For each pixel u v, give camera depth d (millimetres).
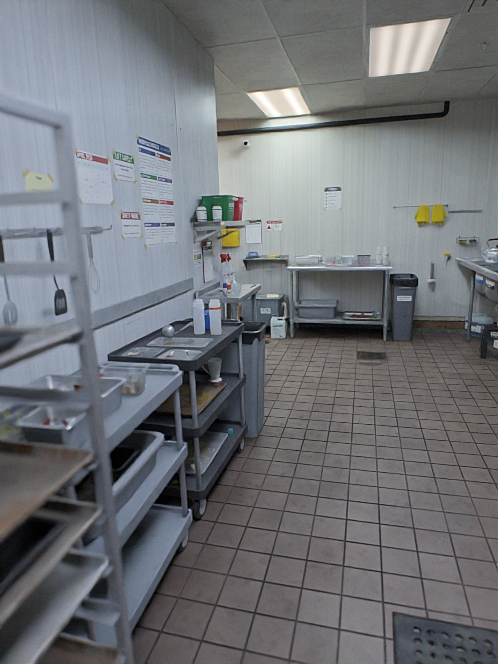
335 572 1831
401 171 5359
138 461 1543
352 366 4435
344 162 5503
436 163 5241
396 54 3552
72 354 1888
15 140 1541
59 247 1787
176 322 2775
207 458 2426
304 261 5608
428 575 1797
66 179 767
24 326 846
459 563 1852
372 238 5624
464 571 1809
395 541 1996
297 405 3534
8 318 1461
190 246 3147
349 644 1510
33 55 1608
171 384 1696
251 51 3410
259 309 5722
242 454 2809
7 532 649
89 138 1958
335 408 3452
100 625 1417
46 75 1679
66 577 913
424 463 2628
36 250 1661
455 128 5105
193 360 1952
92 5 1942
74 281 810
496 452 2716
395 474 2526
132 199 2341
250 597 1722
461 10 2801
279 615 1636
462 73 4067
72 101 1835
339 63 3731
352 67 3839
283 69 3839
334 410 3416
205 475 2268
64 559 955
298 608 1668
